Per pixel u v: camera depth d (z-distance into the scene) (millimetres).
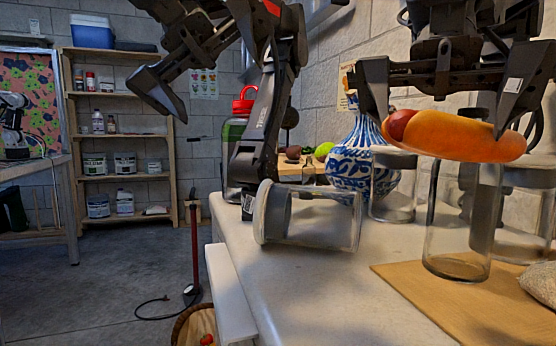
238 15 291
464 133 210
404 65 279
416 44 269
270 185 434
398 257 419
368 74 271
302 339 257
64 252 2402
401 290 327
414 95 921
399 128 208
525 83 215
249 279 360
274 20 537
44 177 2791
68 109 2757
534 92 241
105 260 2268
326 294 326
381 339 258
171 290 1867
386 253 432
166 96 299
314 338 258
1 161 1563
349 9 1238
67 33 2657
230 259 451
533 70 218
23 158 1636
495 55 519
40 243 2093
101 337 1452
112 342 1420
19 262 2222
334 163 700
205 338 1344
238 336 287
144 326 1534
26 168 1475
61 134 2031
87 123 2822
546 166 360
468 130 211
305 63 632
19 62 1923
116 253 2392
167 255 2364
